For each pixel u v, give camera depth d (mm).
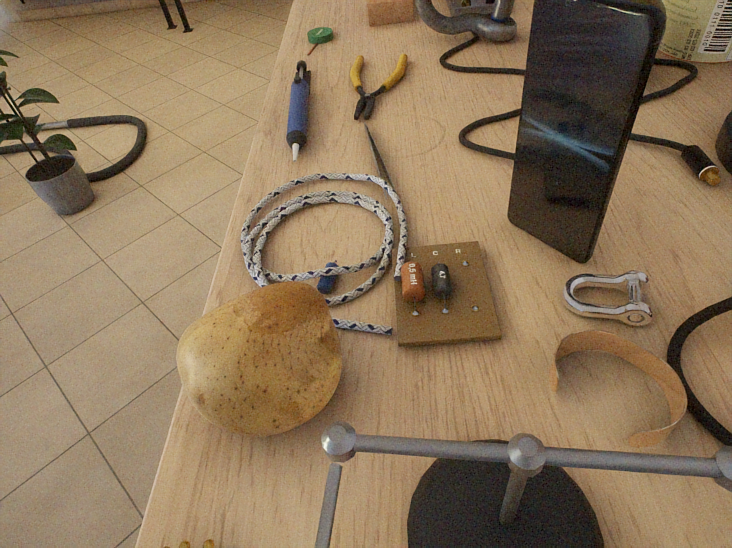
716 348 265
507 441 234
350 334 296
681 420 239
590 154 266
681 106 438
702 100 441
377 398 264
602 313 278
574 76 250
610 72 233
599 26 226
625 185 368
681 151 384
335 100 512
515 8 644
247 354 222
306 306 238
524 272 317
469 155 417
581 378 260
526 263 323
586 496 219
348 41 621
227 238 371
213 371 223
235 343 225
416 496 219
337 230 365
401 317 291
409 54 575
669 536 205
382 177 407
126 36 3304
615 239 330
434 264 319
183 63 2869
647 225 336
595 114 251
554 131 277
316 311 241
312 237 362
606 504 216
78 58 3099
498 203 368
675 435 235
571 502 204
